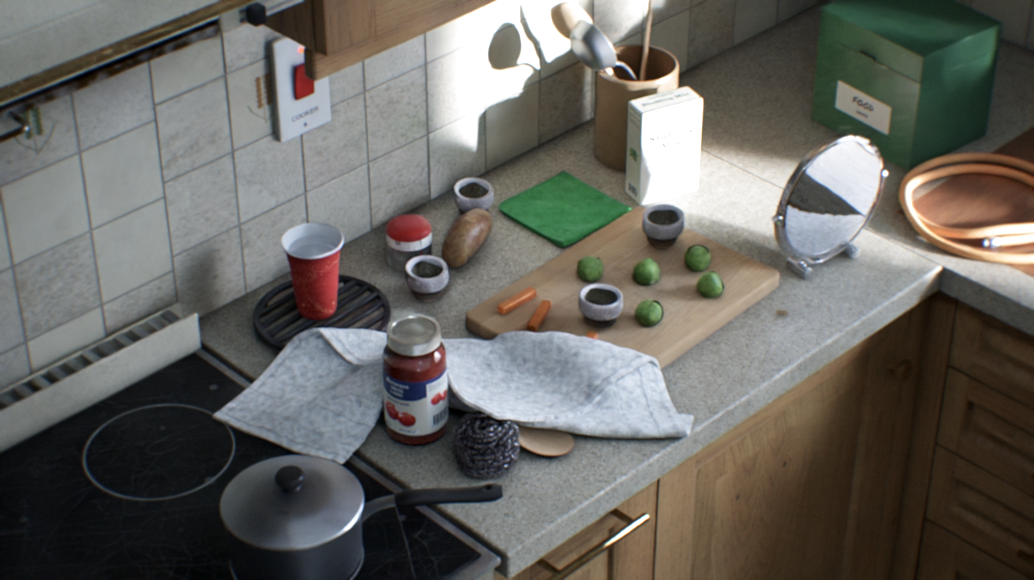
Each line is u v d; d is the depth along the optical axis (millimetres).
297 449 2391
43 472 2367
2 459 2387
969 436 2871
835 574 2985
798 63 3198
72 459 2386
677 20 3104
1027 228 2757
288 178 2636
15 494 2334
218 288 2627
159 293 2554
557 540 2306
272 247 2668
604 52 2758
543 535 2281
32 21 1654
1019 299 2654
